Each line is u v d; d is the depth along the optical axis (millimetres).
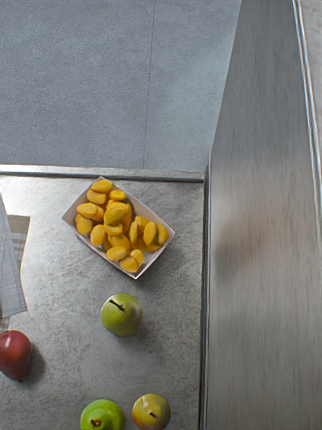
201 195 905
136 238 828
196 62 2098
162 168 1901
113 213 816
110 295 837
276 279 324
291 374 269
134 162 1914
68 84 2067
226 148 657
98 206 857
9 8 2256
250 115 463
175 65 2093
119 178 919
